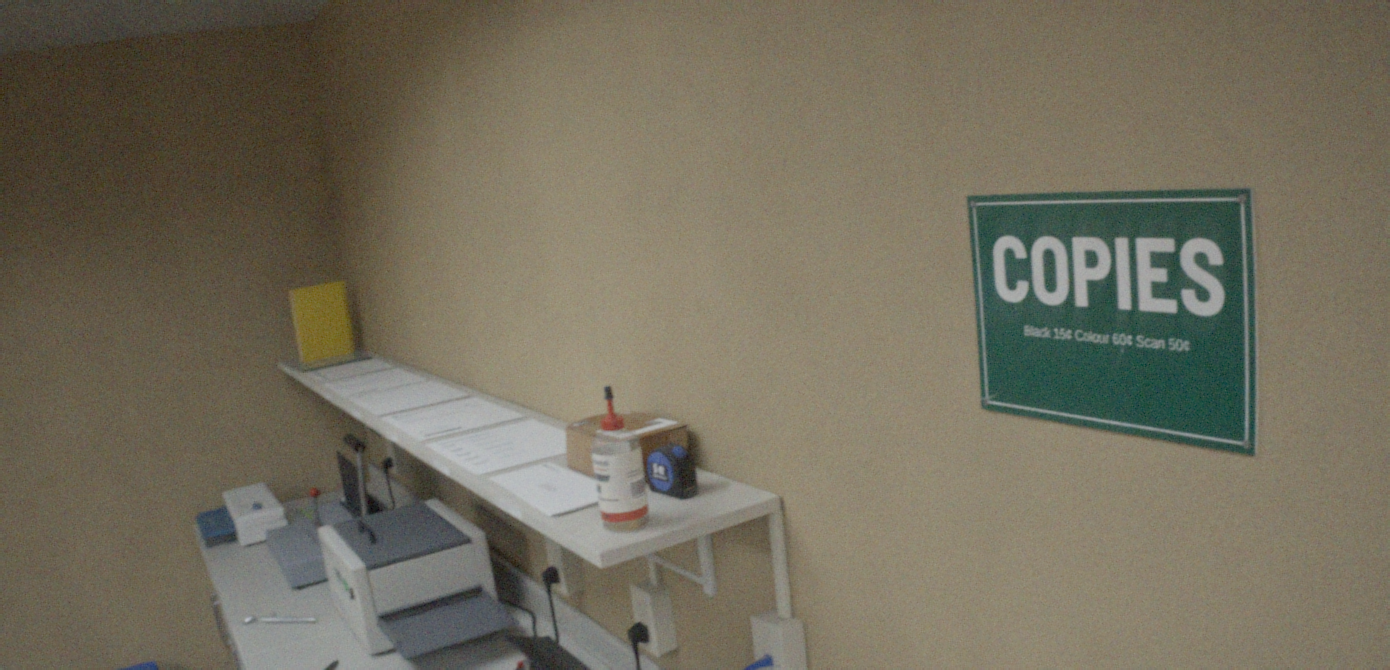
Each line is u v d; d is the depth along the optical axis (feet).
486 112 6.354
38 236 8.906
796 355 4.056
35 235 8.888
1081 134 2.729
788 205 3.924
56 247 9.018
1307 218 2.200
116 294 9.398
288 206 10.332
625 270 5.138
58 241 9.024
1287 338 2.301
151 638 9.767
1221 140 2.361
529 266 6.175
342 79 9.398
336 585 7.062
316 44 10.169
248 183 10.072
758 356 4.282
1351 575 2.225
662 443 4.701
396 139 8.129
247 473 10.287
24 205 8.800
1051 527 3.077
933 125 3.205
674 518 4.166
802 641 4.353
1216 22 2.300
